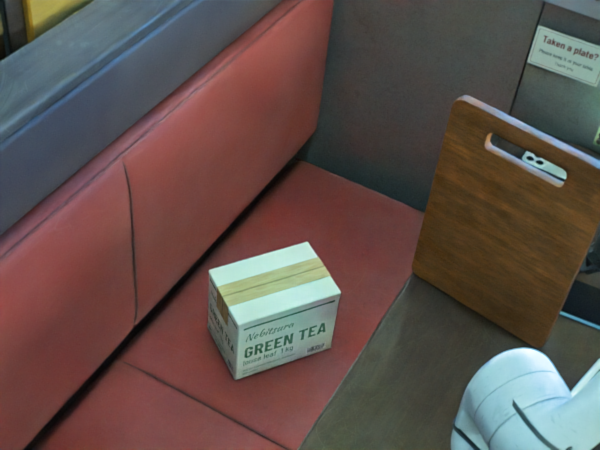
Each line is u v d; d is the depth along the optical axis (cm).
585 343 129.4
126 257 134.4
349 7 173.0
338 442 113.8
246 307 145.6
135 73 122.3
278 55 154.9
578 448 78.4
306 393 152.9
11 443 125.4
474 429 87.0
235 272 150.9
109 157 123.1
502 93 167.3
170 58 129.2
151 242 139.6
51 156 112.5
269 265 152.8
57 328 123.8
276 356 154.1
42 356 123.2
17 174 107.6
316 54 170.6
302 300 147.8
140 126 128.5
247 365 152.0
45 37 114.8
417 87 176.2
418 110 179.4
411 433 115.7
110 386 150.6
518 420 78.3
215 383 152.7
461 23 162.9
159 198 135.8
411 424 116.7
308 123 182.6
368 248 179.4
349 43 178.1
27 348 118.8
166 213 140.1
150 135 128.3
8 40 116.5
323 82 187.3
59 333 124.9
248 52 146.2
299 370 156.2
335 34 178.5
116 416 146.3
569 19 152.1
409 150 186.6
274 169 176.2
